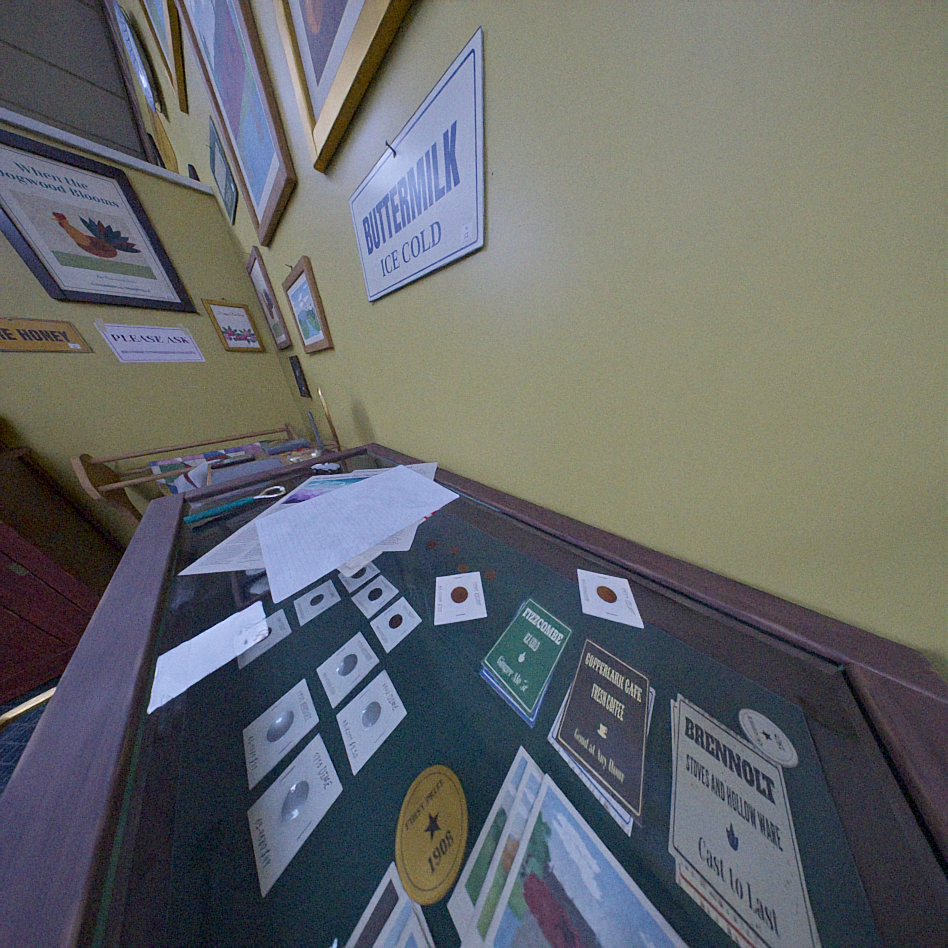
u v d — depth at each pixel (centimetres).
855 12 12.3
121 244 89.6
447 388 44.9
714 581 22.5
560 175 22.6
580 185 21.9
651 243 20.2
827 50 13.1
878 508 17.4
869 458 16.9
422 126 29.5
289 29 36.8
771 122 14.9
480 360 37.1
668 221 19.1
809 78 13.6
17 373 82.0
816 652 17.4
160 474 95.1
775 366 18.2
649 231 20.0
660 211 19.2
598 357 26.0
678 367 21.9
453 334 39.0
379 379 61.7
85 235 84.1
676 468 24.9
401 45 28.1
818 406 17.5
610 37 17.8
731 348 19.3
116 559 101.8
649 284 21.2
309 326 79.1
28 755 13.5
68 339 86.9
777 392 18.6
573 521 32.0
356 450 65.6
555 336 28.3
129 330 96.0
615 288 22.9
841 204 14.3
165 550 29.5
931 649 18.0
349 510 37.4
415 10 25.8
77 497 97.2
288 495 43.5
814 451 18.4
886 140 12.9
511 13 20.9
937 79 11.7
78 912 9.4
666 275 20.3
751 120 15.3
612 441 28.2
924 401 14.8
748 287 17.7
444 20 24.3
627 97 18.3
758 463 20.7
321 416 115.2
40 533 76.9
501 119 24.1
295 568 26.7
